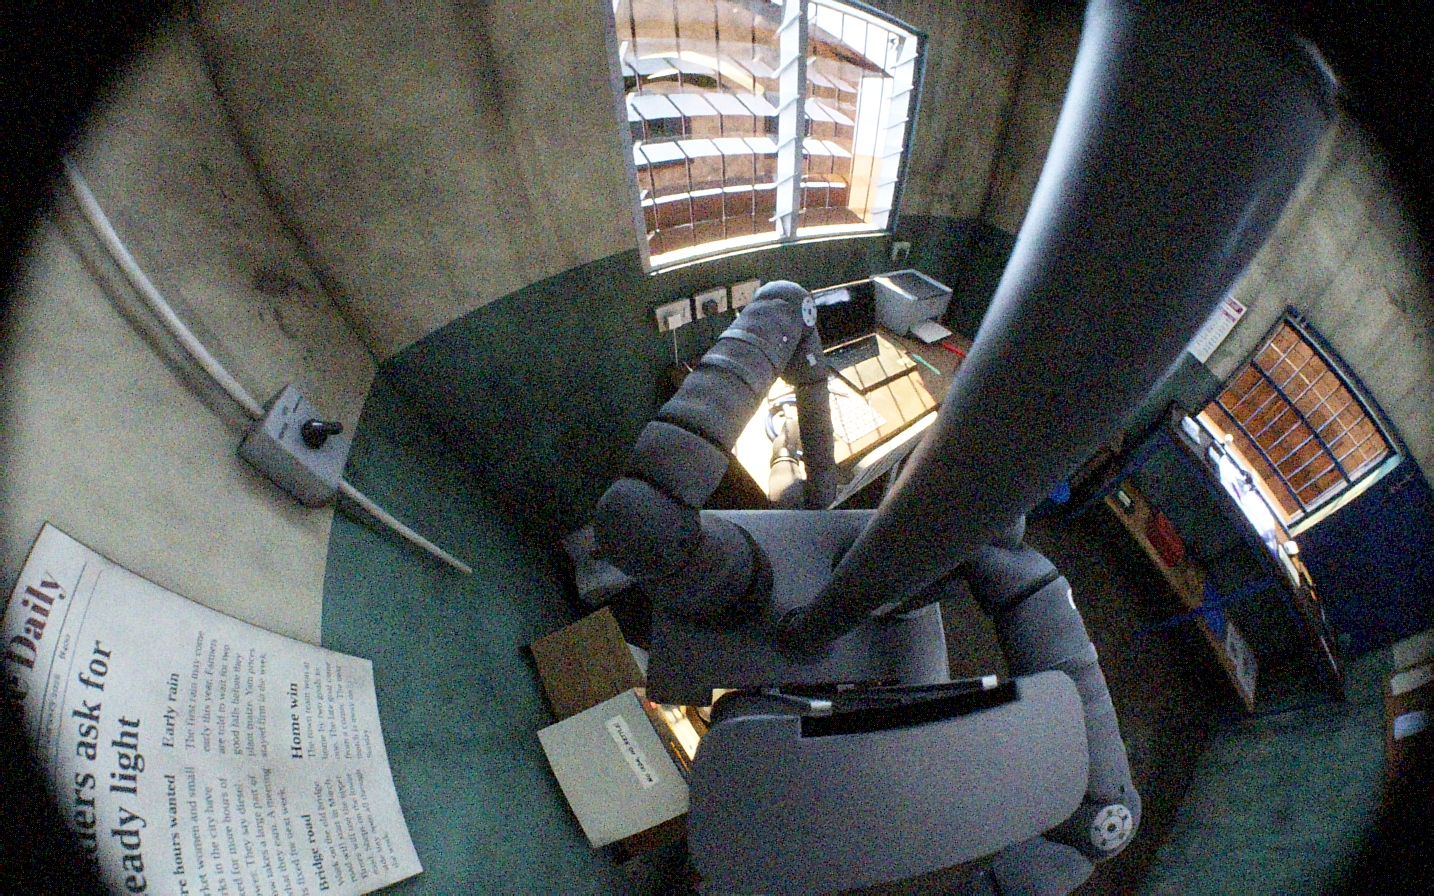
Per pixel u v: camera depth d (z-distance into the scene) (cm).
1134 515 108.1
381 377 61.2
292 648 18.4
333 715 19.3
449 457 89.9
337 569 32.0
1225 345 51.6
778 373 40.7
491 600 77.9
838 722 38.2
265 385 24.1
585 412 116.5
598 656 77.0
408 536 50.8
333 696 20.7
